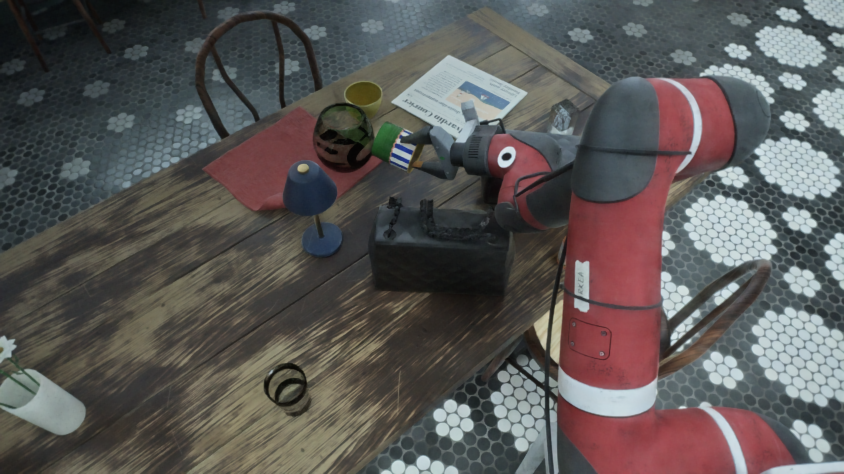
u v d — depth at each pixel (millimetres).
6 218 2240
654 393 585
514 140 1002
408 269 1095
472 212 1072
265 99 2664
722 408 655
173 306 1152
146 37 2957
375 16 3068
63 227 1270
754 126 566
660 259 539
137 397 1038
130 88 2712
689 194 2323
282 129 1455
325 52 2878
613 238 529
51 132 2533
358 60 2839
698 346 1008
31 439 991
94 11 2968
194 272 1200
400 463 1693
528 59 1634
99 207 1305
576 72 1599
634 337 547
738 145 565
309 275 1197
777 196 2318
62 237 1254
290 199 1072
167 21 3043
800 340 1933
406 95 1529
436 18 3058
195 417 1017
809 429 1752
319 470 964
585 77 1586
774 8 3139
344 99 1528
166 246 1240
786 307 2010
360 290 1175
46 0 2814
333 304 1155
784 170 2405
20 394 933
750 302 1003
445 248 1032
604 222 532
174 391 1045
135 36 2963
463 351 1095
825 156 2456
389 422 1014
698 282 2071
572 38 2955
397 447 1721
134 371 1068
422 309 1150
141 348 1096
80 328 1121
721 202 2298
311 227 1255
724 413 640
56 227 1270
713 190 2336
